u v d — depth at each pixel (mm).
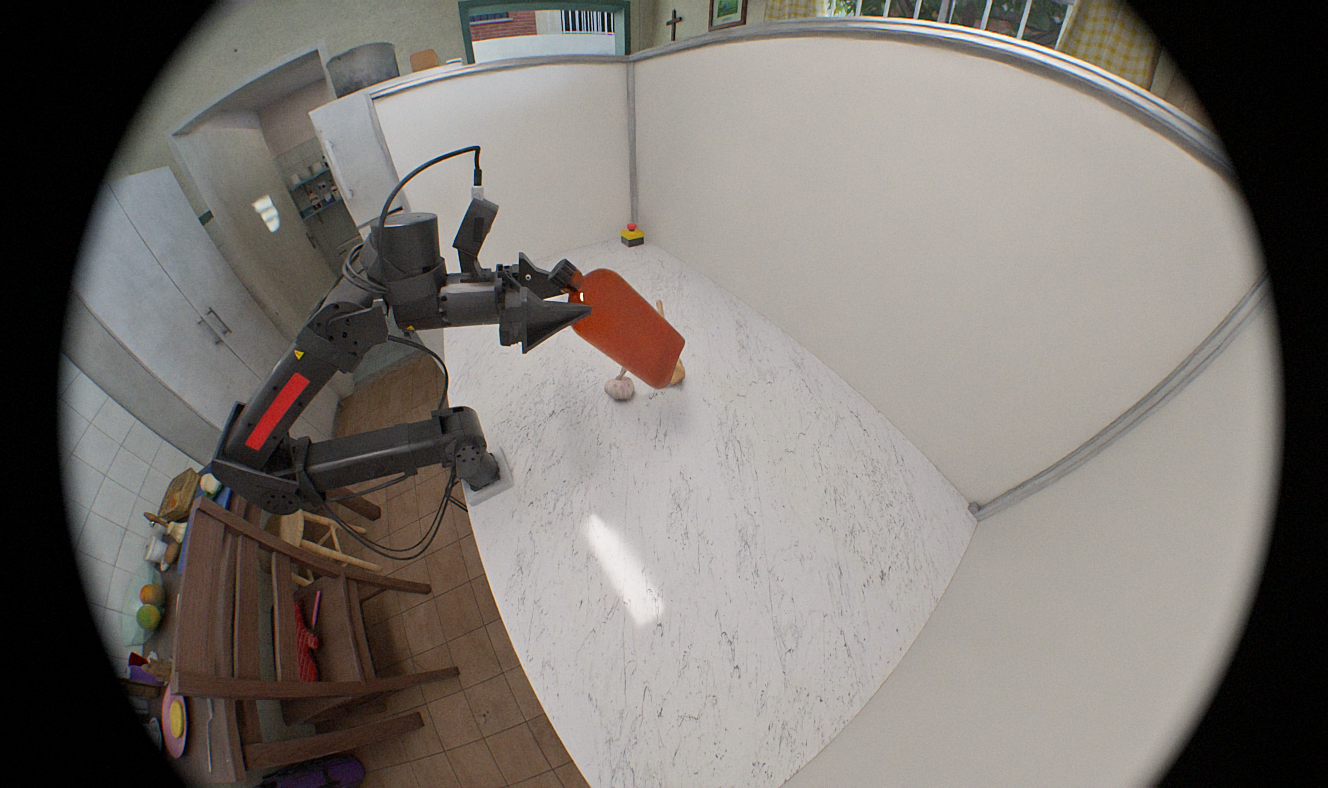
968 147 219
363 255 164
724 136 558
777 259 641
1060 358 229
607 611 351
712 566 394
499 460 466
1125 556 86
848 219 447
